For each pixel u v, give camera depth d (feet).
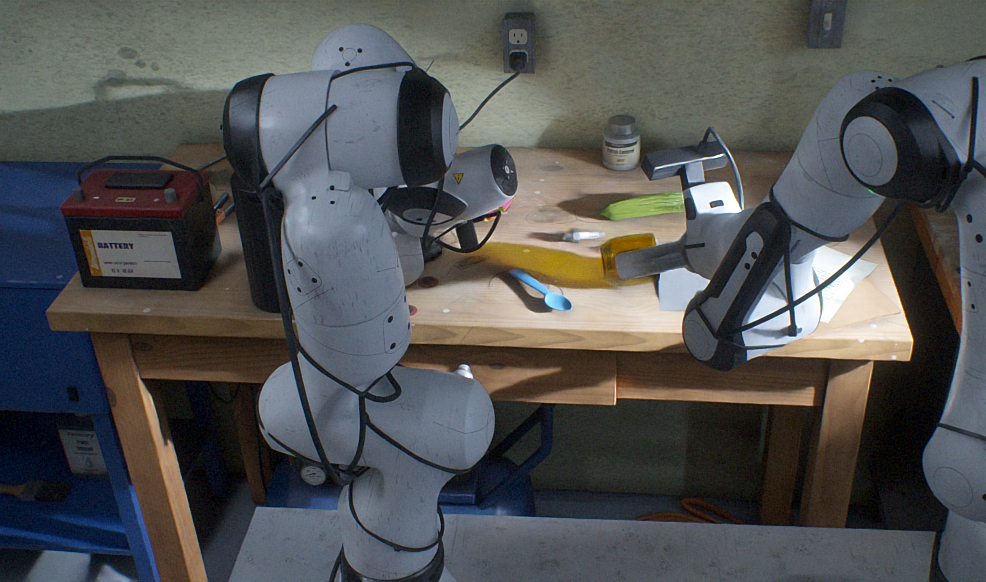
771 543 4.899
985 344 3.563
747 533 4.955
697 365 5.758
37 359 6.657
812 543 4.889
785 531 4.955
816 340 5.411
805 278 4.574
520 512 7.318
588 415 8.445
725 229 4.721
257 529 5.108
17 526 7.783
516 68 6.645
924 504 7.649
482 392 3.914
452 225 5.084
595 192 6.731
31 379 6.749
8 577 8.347
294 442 3.917
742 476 8.582
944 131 3.424
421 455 3.837
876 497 7.838
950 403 3.682
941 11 6.521
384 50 3.617
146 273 5.964
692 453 8.520
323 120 3.312
